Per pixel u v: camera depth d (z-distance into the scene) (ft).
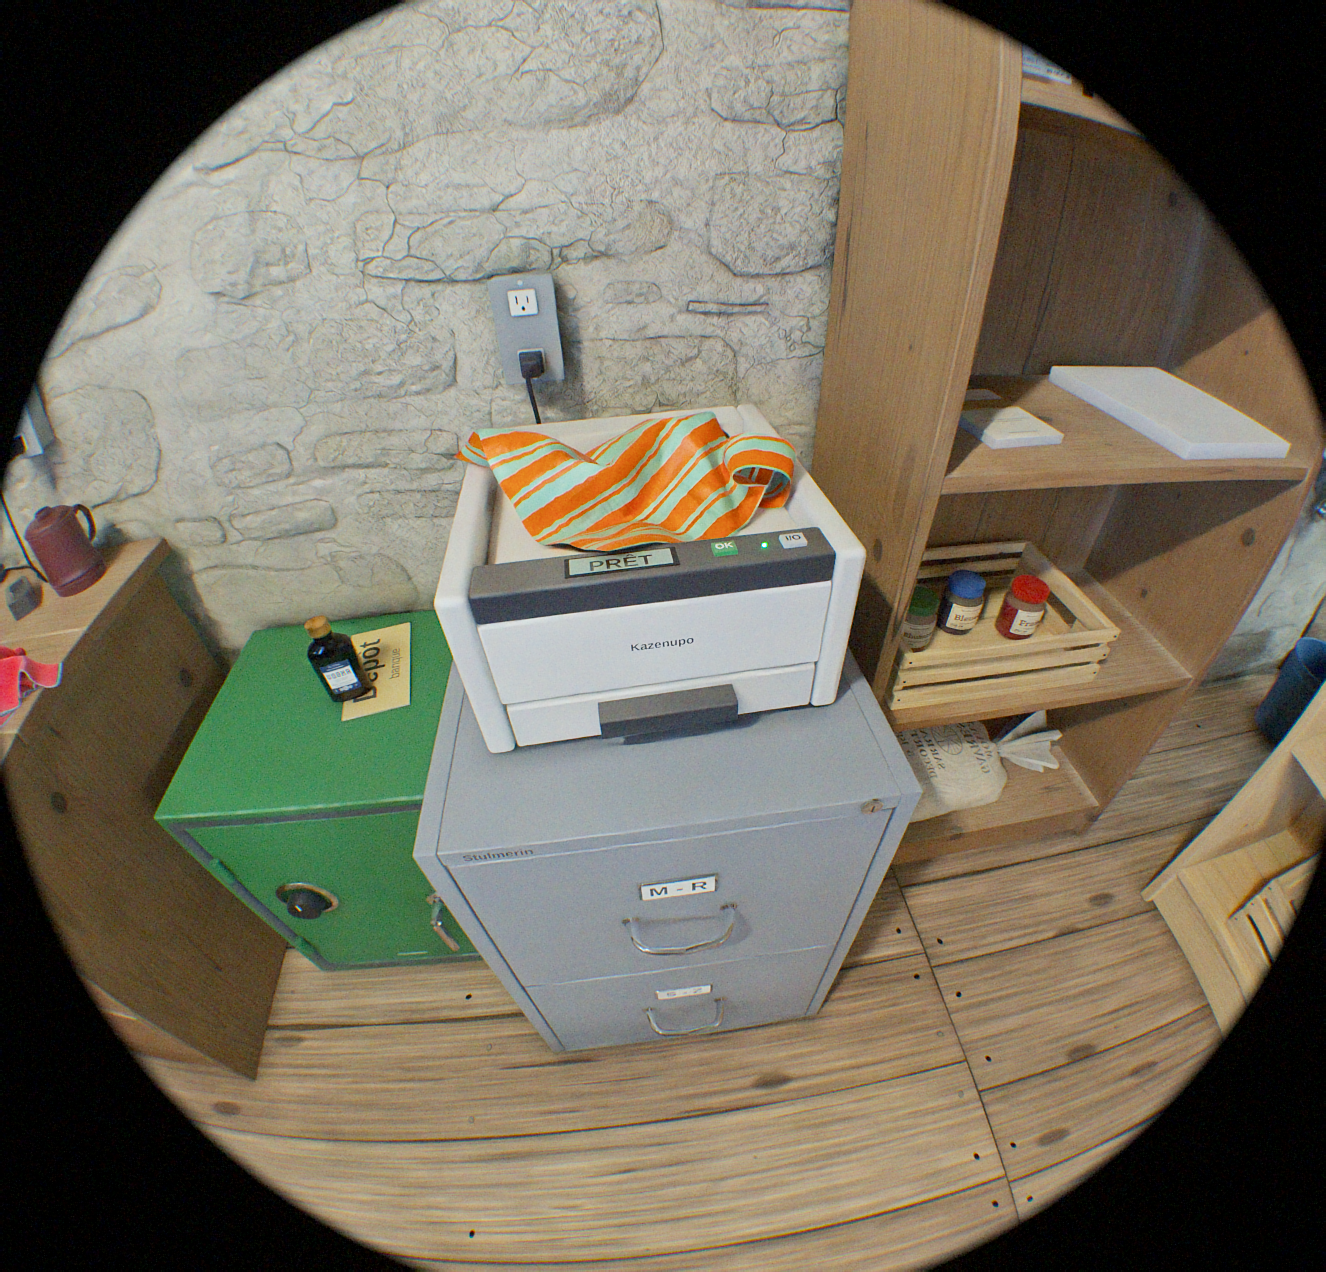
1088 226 2.405
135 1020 2.290
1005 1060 3.028
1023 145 2.170
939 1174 2.629
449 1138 2.856
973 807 3.758
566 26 1.836
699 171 2.236
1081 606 2.980
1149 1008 3.117
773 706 1.964
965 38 1.280
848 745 1.923
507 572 1.586
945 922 3.679
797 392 2.908
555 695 1.777
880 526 2.374
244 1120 2.800
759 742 1.945
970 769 3.756
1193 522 2.893
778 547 1.634
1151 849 3.928
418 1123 2.898
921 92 1.574
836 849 1.947
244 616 3.294
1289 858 3.245
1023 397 2.609
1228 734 4.646
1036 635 3.247
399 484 2.951
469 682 1.688
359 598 3.349
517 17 1.784
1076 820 4.022
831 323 2.601
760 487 1.921
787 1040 3.214
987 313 2.650
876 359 2.218
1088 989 3.267
